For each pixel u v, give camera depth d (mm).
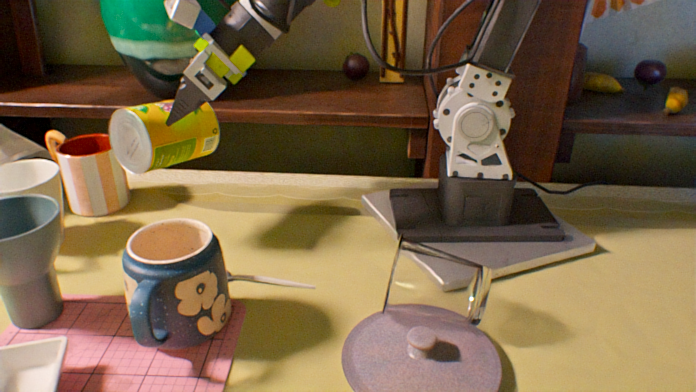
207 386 491
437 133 896
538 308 592
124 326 561
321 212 774
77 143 774
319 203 797
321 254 682
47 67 1148
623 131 882
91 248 691
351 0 1075
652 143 1165
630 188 844
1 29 1070
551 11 796
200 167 1273
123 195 773
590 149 1182
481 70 605
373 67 1133
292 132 1215
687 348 539
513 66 837
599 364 520
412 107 929
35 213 565
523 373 509
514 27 581
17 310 541
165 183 852
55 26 1142
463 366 494
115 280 633
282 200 805
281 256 677
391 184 853
